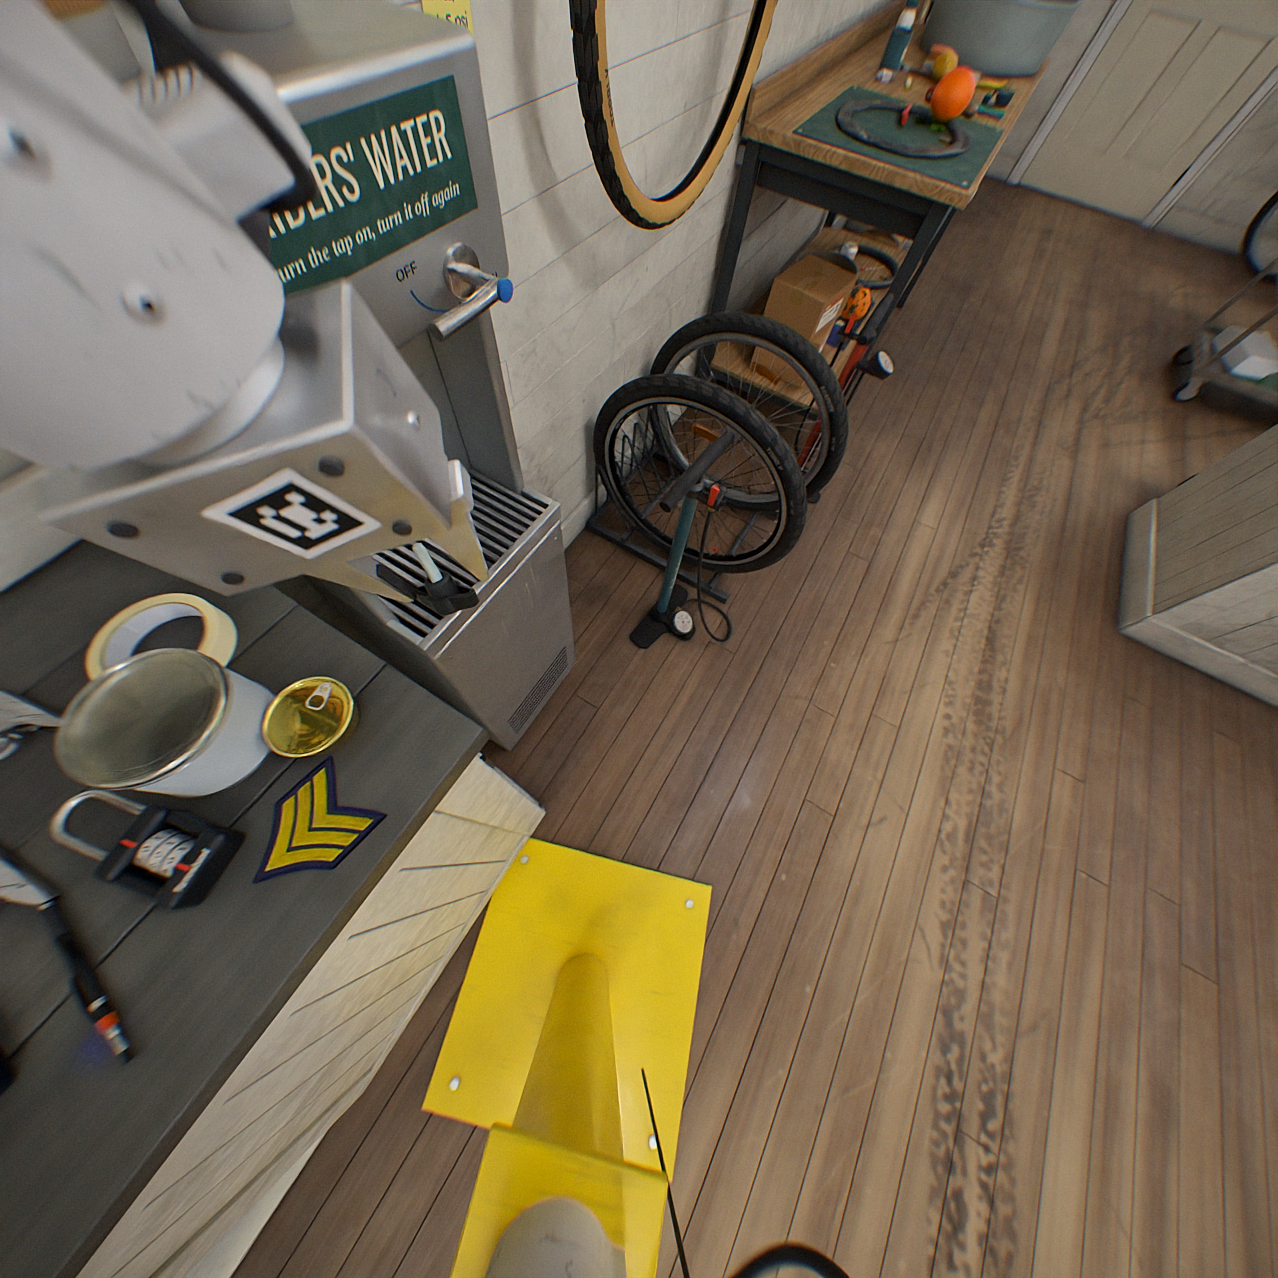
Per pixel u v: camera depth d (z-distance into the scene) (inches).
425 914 24.91
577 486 57.39
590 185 33.78
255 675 16.48
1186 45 106.05
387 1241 33.49
